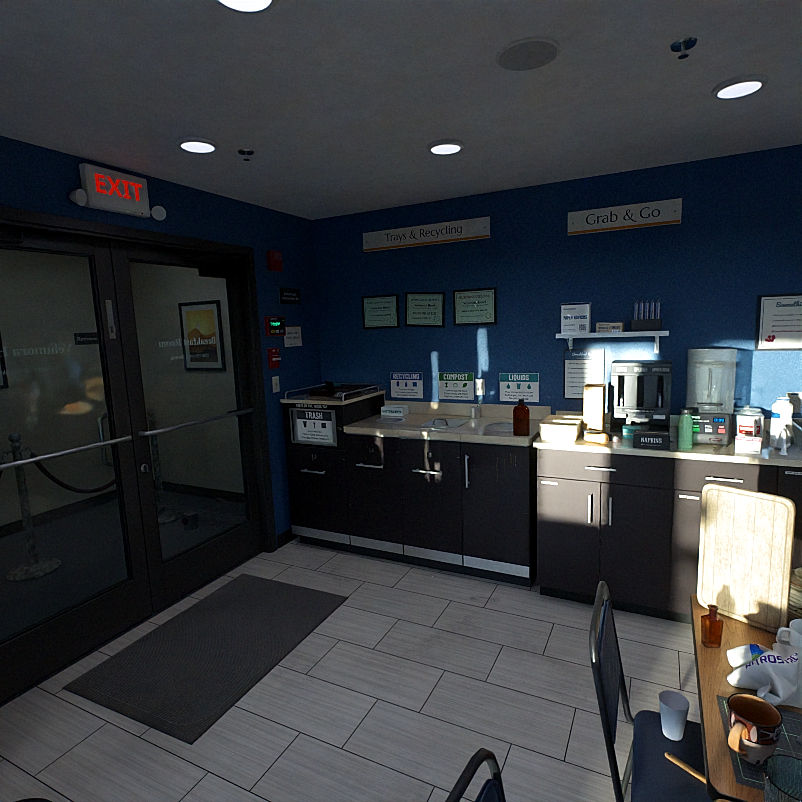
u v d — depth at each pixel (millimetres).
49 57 1565
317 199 3407
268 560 3614
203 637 2717
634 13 1452
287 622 2827
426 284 3689
